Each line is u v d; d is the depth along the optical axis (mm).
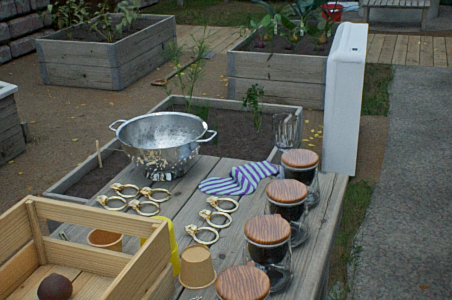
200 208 1205
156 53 4916
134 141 1402
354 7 7104
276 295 930
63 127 3681
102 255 959
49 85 4577
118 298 745
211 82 4493
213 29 6393
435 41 5487
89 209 921
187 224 1147
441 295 1999
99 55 4280
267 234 898
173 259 972
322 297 1423
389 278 2099
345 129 2714
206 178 1336
